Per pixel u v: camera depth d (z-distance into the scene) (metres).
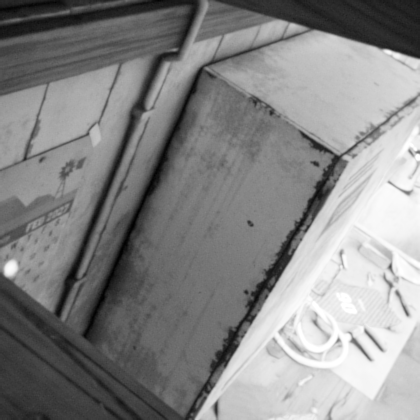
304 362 2.456
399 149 1.736
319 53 1.527
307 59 1.467
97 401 0.370
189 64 1.188
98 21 0.841
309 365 2.459
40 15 0.781
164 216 1.365
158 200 1.360
